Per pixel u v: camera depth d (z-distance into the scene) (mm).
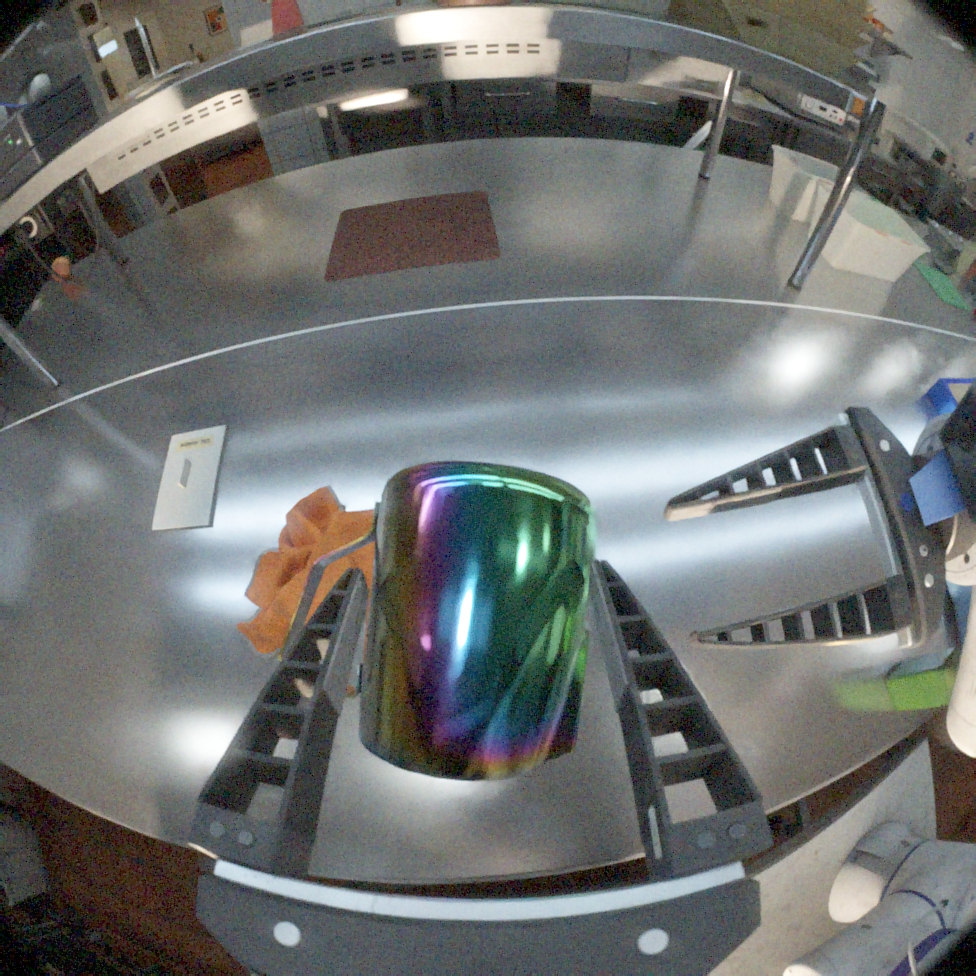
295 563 432
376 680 145
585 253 668
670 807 334
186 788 340
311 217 769
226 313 649
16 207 276
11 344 472
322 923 51
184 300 684
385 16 271
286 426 536
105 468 525
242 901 52
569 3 346
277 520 480
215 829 66
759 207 783
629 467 494
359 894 62
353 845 327
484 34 298
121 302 721
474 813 344
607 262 657
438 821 341
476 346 578
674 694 109
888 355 581
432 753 129
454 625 137
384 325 604
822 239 530
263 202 835
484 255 666
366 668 154
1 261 1125
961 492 104
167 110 287
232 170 2840
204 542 470
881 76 1050
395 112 1416
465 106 1383
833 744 336
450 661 135
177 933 688
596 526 170
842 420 172
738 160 919
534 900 62
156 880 791
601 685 395
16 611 419
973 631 157
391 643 144
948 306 685
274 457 516
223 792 80
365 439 521
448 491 147
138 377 603
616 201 753
